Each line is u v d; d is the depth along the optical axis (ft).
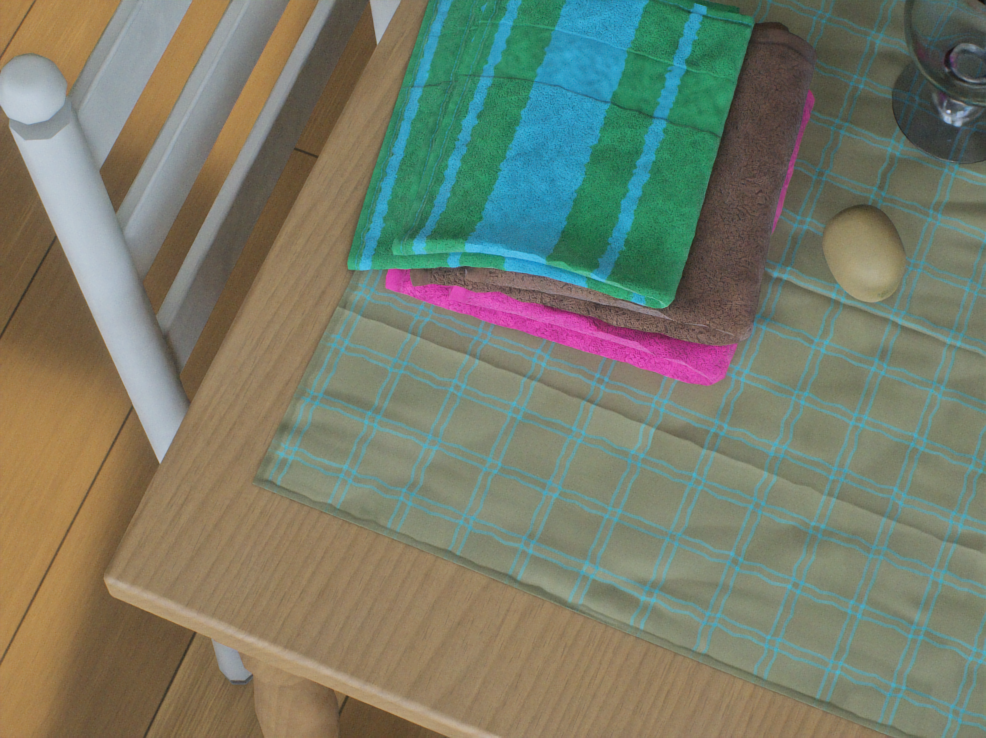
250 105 6.797
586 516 3.652
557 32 3.876
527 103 3.815
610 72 3.843
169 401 4.286
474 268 3.705
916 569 3.628
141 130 6.751
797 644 3.571
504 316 3.770
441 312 3.797
